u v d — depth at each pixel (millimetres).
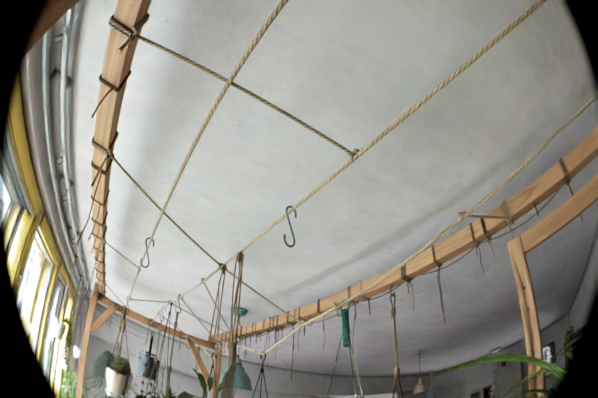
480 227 671
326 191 812
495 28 417
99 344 2400
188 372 3000
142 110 613
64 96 513
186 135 675
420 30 459
